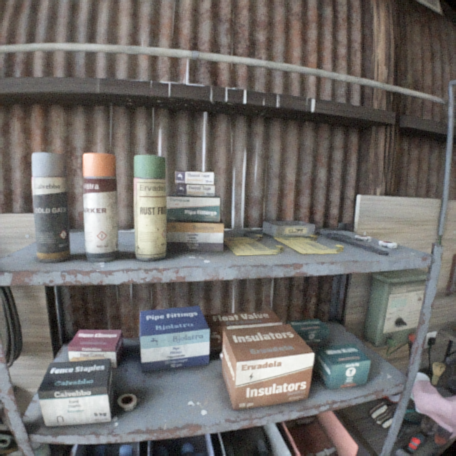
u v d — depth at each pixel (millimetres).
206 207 647
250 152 1102
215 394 684
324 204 1191
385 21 1004
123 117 969
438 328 1247
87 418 556
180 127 1028
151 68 967
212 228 645
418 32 1169
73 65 917
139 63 964
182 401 654
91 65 927
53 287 1011
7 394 475
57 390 530
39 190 491
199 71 1014
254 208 1132
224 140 1057
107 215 528
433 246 675
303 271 572
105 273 487
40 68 881
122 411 607
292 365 641
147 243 548
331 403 651
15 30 846
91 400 553
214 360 829
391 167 1084
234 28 1011
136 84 824
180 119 1024
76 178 978
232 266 537
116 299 1076
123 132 977
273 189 1135
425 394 999
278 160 1116
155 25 949
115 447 858
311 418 995
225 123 1048
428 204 1107
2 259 516
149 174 529
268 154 1120
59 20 878
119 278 494
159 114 1007
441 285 1201
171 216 649
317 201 1196
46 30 862
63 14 869
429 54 1200
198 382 727
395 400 1108
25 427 516
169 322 820
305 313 1272
